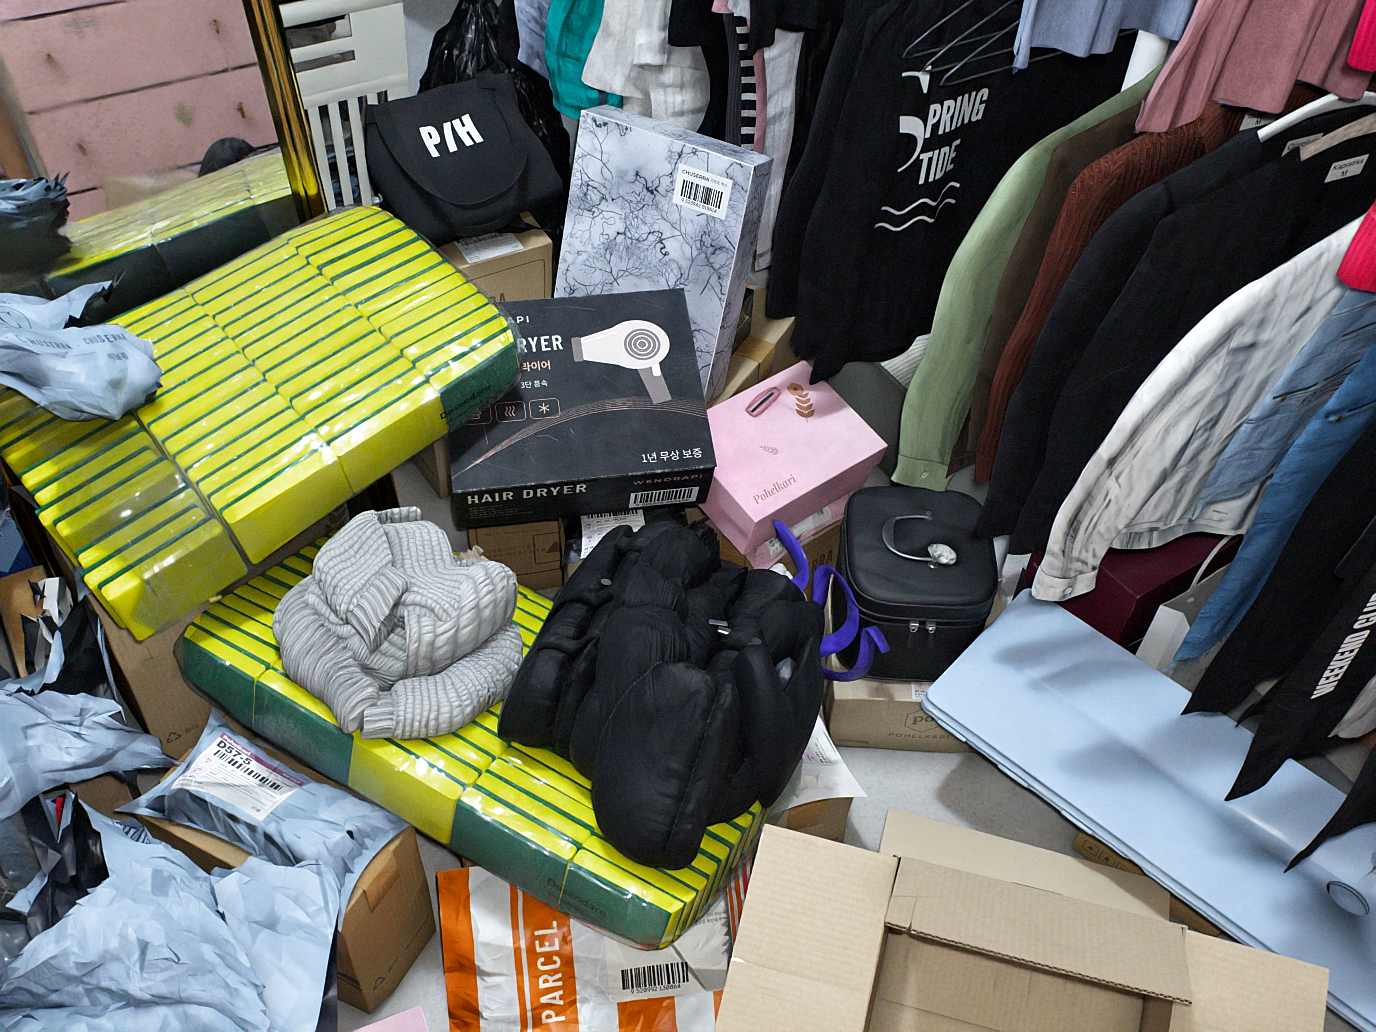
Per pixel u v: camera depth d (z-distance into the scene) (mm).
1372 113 1152
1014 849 1554
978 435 1445
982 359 1366
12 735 1216
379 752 1339
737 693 1239
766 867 1308
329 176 2023
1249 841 1477
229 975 1186
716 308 1733
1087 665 1617
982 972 1419
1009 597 1969
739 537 1730
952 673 1596
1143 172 1193
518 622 1560
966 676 1595
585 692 1291
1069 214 1202
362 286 1525
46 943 1170
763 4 1449
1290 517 1165
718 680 1290
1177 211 1127
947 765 1763
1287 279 1097
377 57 1932
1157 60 1330
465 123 1760
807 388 1809
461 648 1376
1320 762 1673
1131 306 1183
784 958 1283
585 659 1288
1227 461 1135
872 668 1690
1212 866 1454
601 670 1266
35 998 1180
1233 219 1155
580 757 1295
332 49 1888
